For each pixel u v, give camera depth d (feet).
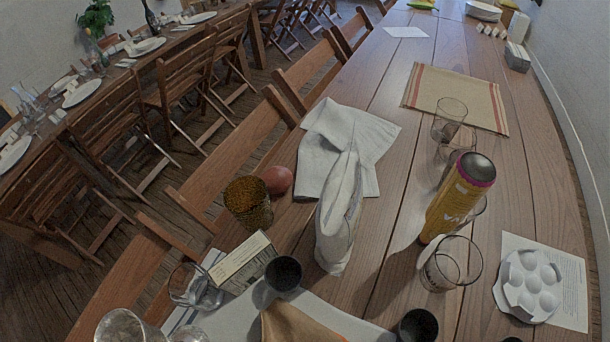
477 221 1.438
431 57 2.935
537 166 1.668
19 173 2.317
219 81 7.103
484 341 0.978
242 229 1.552
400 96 2.362
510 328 0.987
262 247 1.161
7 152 2.502
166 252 1.631
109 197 4.957
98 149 3.898
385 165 1.804
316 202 1.646
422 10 4.490
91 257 3.709
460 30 3.698
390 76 2.626
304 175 1.702
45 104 3.470
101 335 0.660
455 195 0.885
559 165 1.648
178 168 5.366
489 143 1.874
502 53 3.100
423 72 2.623
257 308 1.227
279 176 1.581
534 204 1.452
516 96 2.326
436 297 1.179
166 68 3.489
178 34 4.590
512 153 1.782
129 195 4.953
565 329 0.887
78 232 4.347
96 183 3.970
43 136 2.694
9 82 4.397
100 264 3.797
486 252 1.296
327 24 10.774
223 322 1.179
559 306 0.910
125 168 5.542
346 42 3.511
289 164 1.880
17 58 4.393
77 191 5.169
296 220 1.570
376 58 2.935
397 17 4.104
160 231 1.540
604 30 3.406
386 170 1.774
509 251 1.271
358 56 2.991
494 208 1.480
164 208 4.666
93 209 4.752
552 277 1.031
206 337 1.111
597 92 3.833
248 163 5.285
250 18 6.588
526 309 0.972
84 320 1.109
